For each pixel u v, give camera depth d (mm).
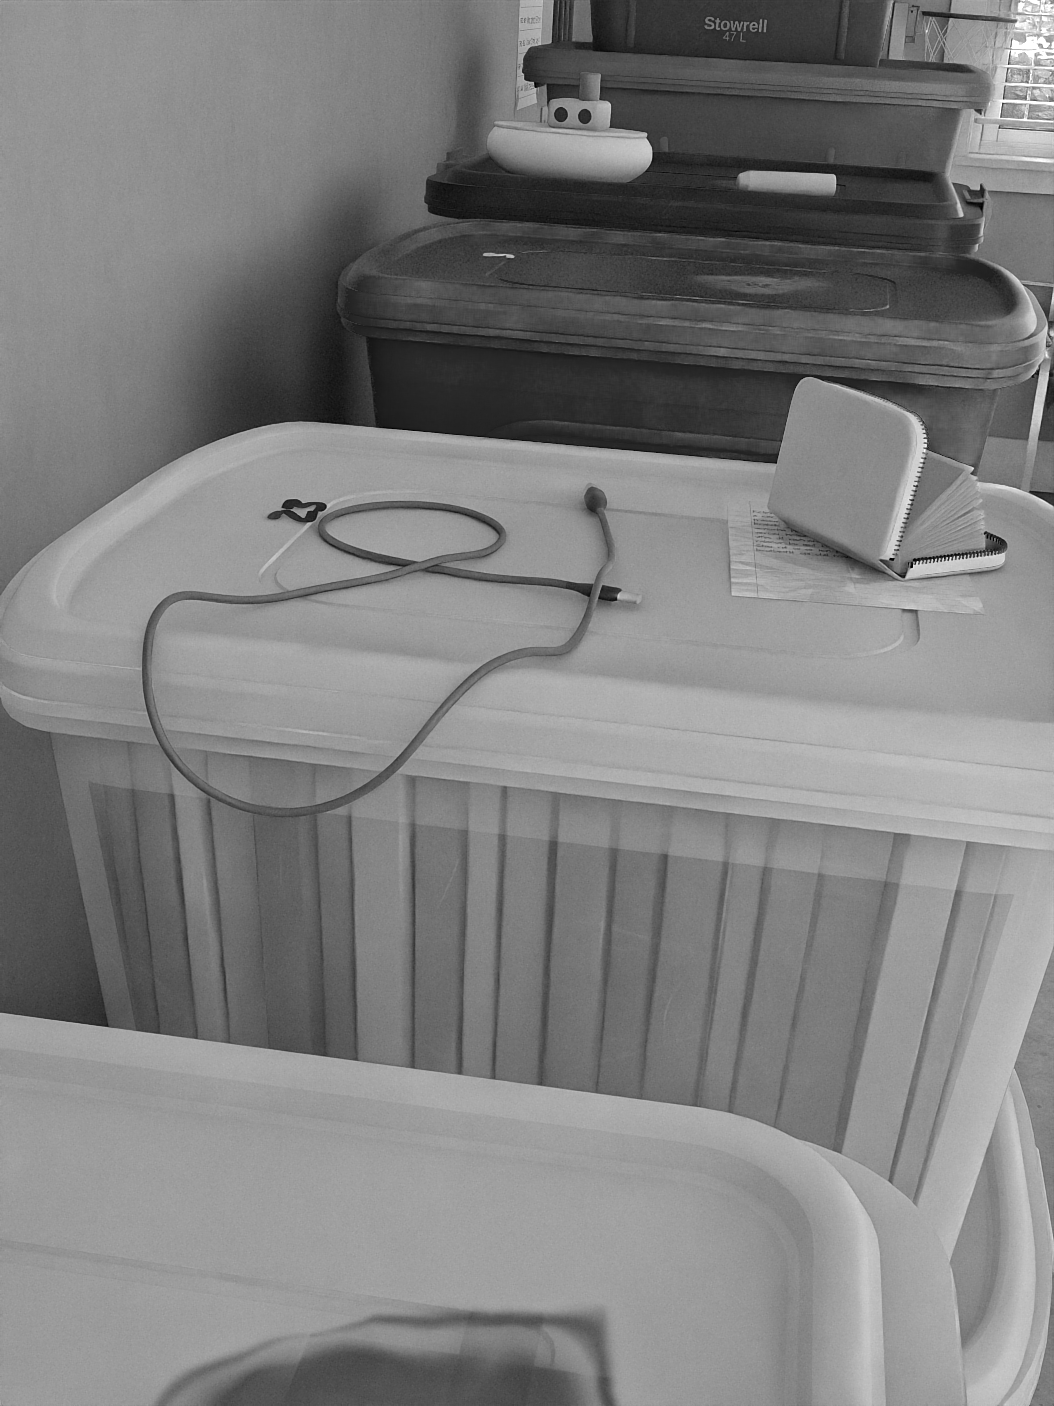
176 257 1511
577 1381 452
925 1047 808
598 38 2599
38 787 1333
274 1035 867
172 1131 540
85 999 1481
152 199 1440
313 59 1862
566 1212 514
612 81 2529
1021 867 780
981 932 780
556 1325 469
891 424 883
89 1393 440
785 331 1337
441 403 1435
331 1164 529
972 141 4796
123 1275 482
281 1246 494
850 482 909
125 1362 451
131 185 1392
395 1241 498
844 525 912
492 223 1743
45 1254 488
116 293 1384
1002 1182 969
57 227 1261
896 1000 797
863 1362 447
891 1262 500
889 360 1330
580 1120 537
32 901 1345
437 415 1441
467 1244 499
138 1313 467
